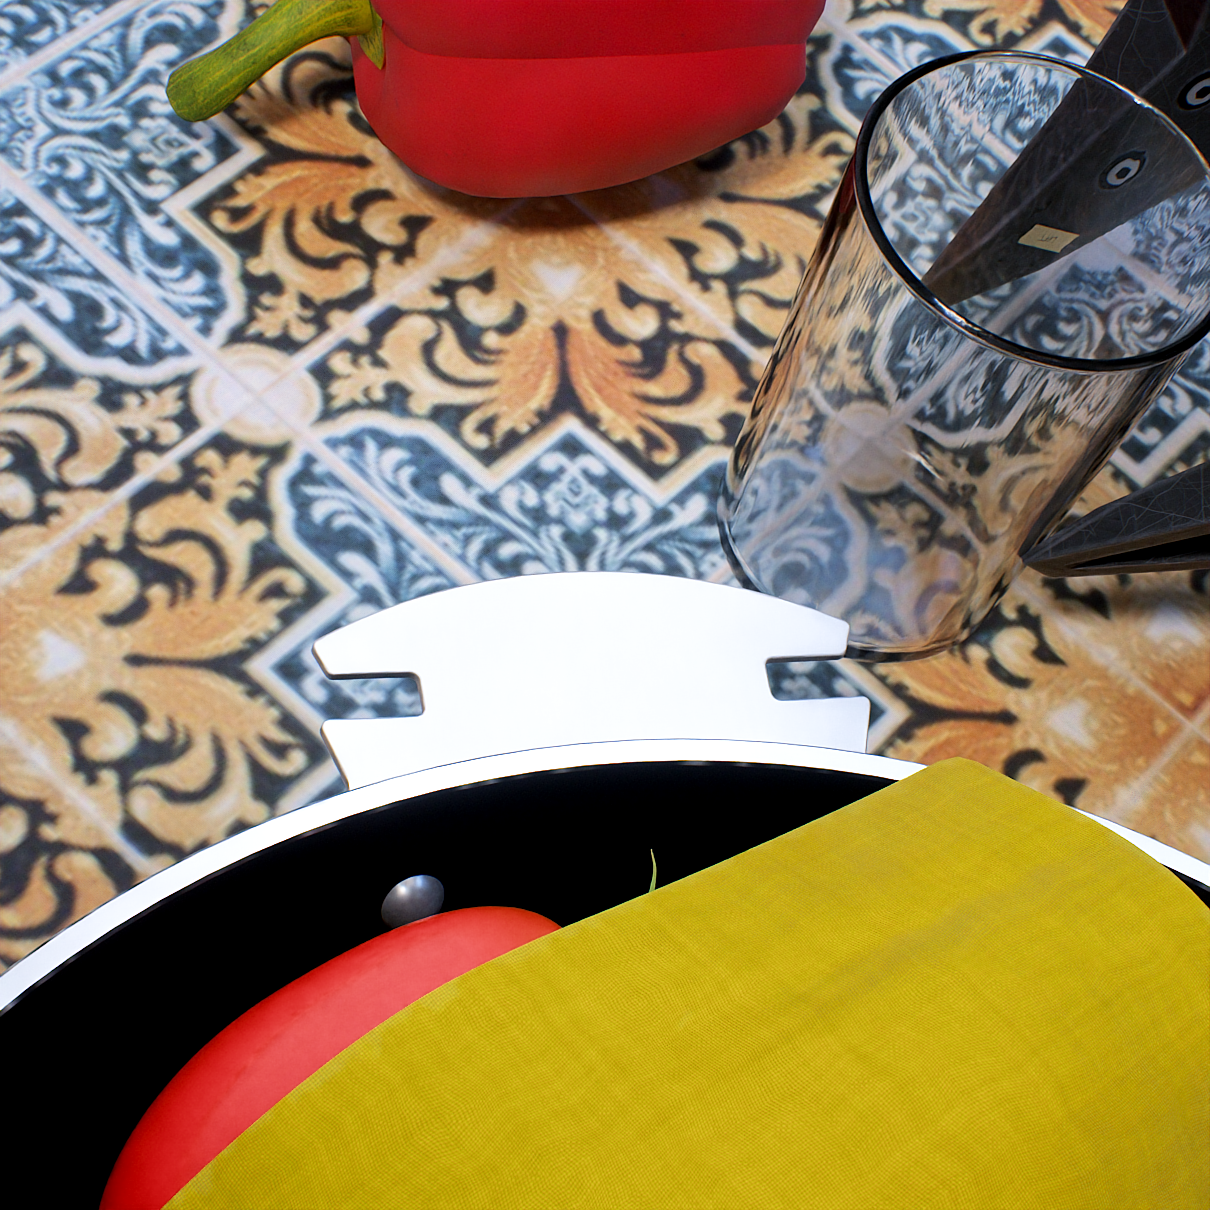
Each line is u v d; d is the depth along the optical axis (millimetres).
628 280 503
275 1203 333
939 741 468
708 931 356
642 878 398
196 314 477
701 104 477
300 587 454
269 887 369
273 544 457
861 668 472
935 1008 343
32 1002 347
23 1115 359
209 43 508
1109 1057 345
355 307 486
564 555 470
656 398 491
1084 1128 339
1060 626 486
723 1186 330
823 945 353
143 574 449
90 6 506
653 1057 341
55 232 479
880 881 363
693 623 405
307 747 440
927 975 347
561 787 381
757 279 510
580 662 397
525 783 378
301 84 508
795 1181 330
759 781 389
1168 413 517
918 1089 336
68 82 496
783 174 525
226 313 479
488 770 375
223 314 478
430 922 360
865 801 382
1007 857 369
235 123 500
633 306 500
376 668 389
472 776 374
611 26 459
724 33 473
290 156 499
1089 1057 344
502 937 355
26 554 445
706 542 478
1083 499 502
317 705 444
